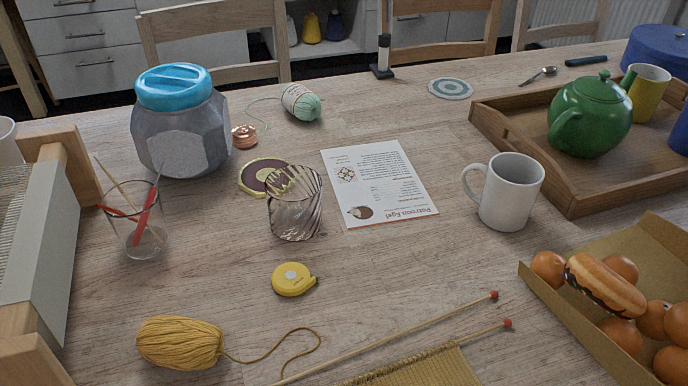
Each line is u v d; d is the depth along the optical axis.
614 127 0.787
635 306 0.540
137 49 2.256
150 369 0.550
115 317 0.602
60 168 0.637
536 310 0.620
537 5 2.689
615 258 0.620
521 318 0.611
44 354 0.429
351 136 0.915
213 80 1.308
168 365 0.529
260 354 0.568
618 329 0.541
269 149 0.879
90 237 0.706
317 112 0.932
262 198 0.777
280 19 1.271
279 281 0.632
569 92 0.819
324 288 0.643
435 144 0.899
